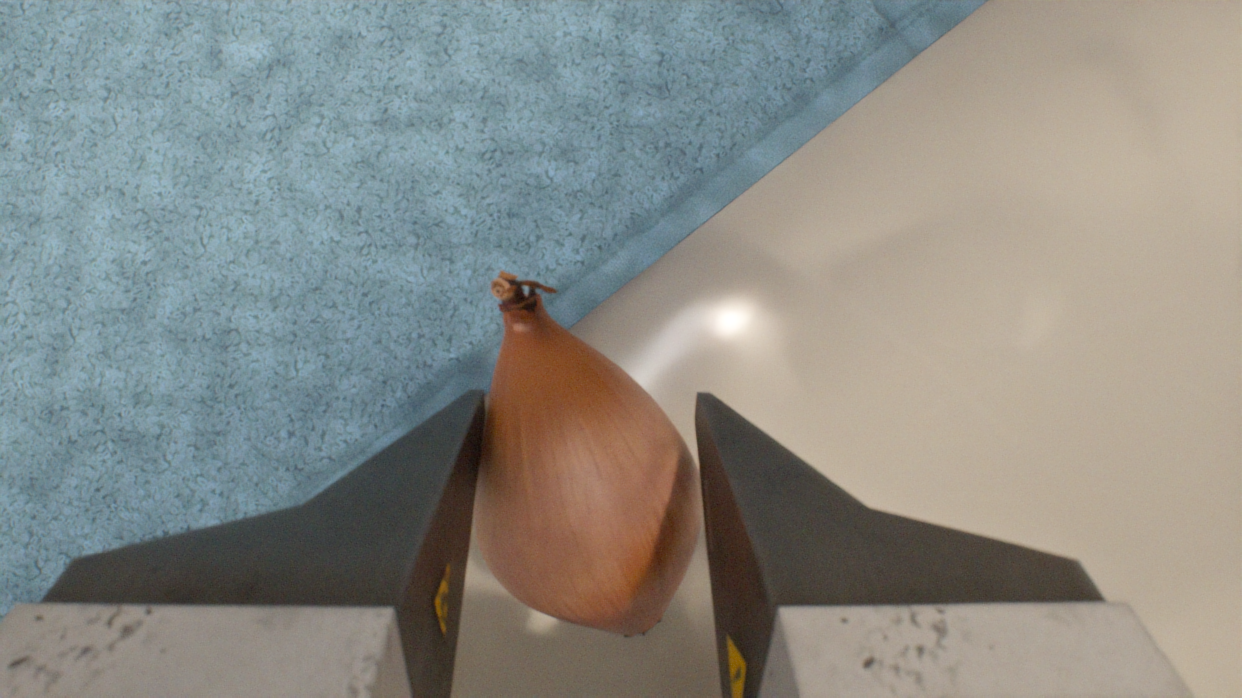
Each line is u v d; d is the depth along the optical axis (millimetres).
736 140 194
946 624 75
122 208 183
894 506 193
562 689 184
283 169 186
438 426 118
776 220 197
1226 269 204
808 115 196
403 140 189
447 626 102
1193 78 208
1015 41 206
